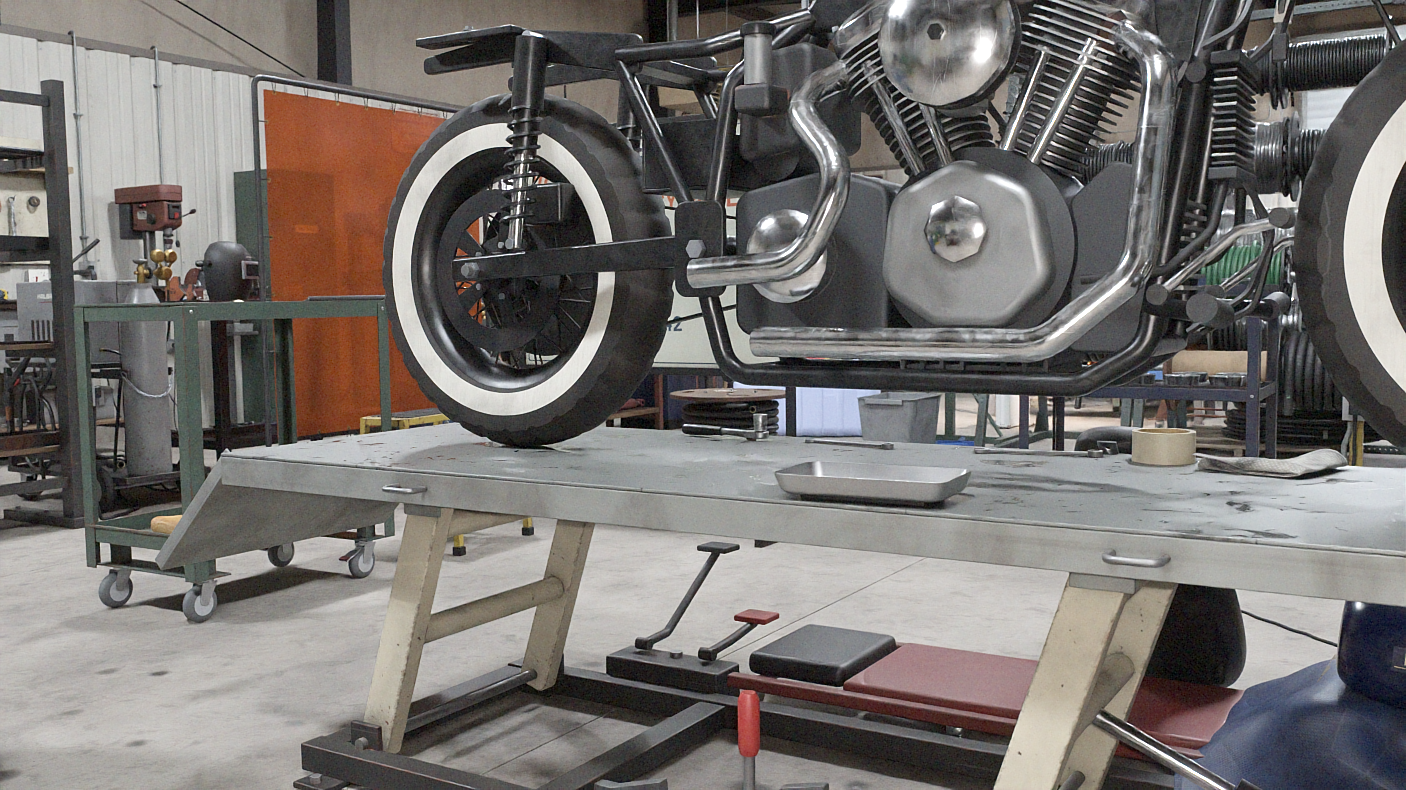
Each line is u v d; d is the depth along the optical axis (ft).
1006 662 8.310
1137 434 6.498
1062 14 5.496
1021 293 5.442
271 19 30.388
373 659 9.853
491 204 7.363
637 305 6.930
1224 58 5.151
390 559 13.693
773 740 7.925
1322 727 6.450
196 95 27.534
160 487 19.388
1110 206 5.467
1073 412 29.584
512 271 7.063
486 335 7.457
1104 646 5.072
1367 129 4.956
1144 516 4.921
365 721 7.415
